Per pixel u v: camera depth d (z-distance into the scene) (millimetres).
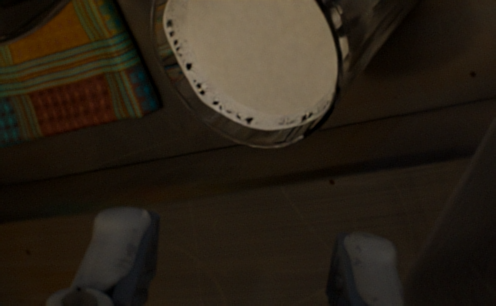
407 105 488
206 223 472
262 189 444
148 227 183
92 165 623
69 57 569
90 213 512
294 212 441
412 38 470
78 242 529
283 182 459
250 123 370
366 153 453
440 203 400
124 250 171
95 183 586
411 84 481
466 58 460
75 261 538
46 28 570
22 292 581
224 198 458
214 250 478
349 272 177
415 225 411
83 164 627
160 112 572
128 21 552
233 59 367
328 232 437
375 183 411
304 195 433
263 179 474
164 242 493
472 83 465
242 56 364
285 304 471
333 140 490
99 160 617
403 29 470
